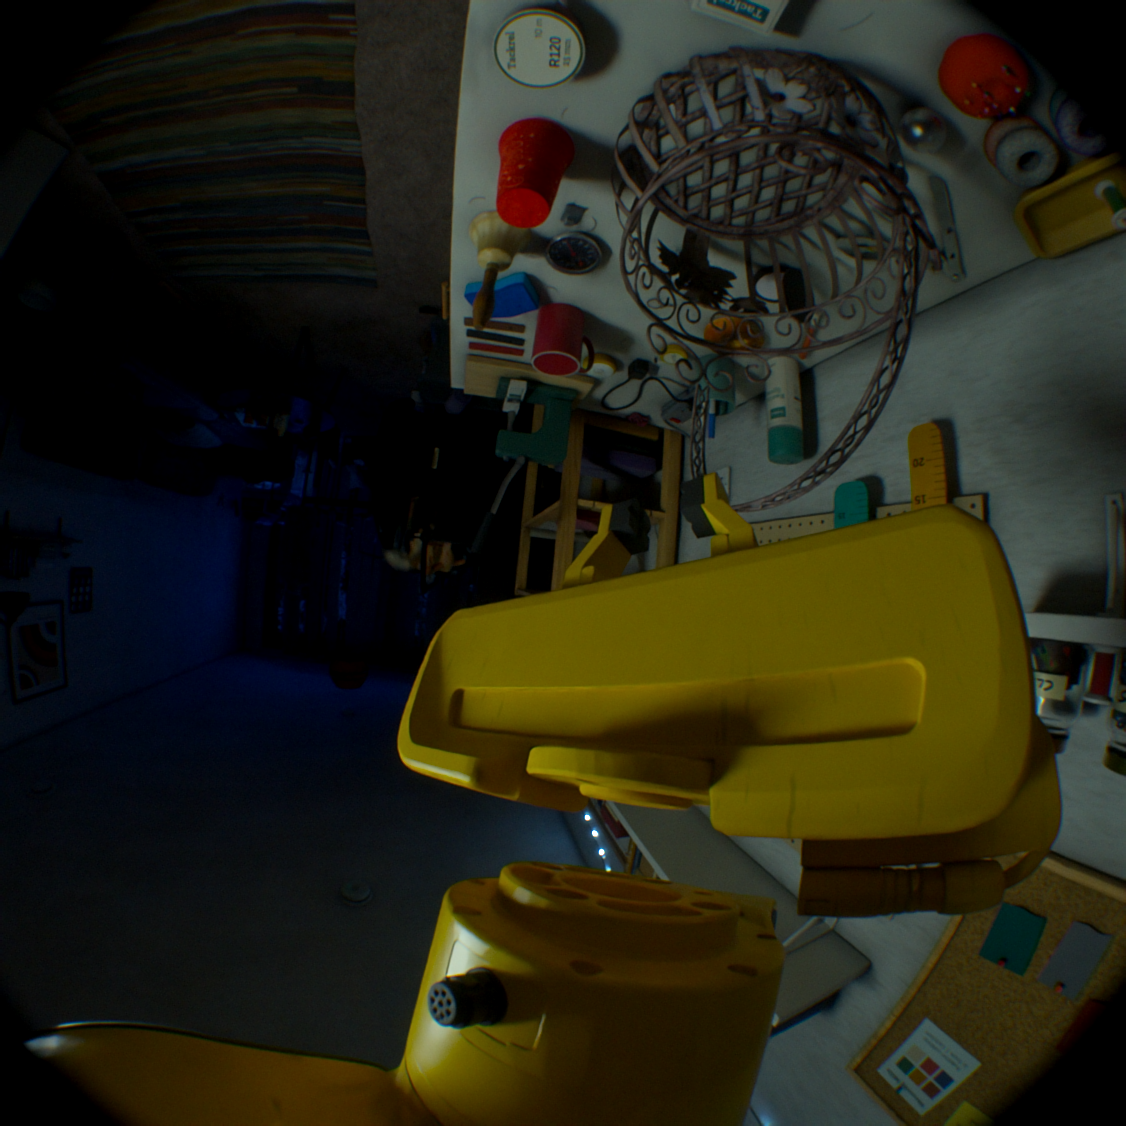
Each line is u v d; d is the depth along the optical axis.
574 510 0.994
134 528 1.979
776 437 0.595
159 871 0.786
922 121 0.115
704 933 0.057
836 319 0.448
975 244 0.214
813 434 0.619
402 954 0.849
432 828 1.570
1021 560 0.271
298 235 0.992
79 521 1.437
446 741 0.123
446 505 1.578
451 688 0.145
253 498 3.084
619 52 0.157
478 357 0.727
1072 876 0.122
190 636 2.785
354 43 0.359
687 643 0.096
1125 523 0.148
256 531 3.826
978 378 0.307
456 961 0.055
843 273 0.355
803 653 0.076
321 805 1.546
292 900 0.936
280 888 0.969
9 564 0.877
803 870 0.061
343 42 0.349
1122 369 0.124
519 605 0.148
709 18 0.111
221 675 2.867
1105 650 0.123
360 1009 0.615
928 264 0.274
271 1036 0.439
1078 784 0.160
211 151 0.531
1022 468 0.266
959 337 0.322
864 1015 0.269
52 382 0.740
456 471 1.583
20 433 0.890
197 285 1.121
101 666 1.656
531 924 0.063
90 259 0.612
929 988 0.207
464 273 0.483
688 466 1.059
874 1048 0.215
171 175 0.548
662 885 0.092
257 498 3.128
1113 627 0.111
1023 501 0.267
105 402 1.166
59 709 1.238
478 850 1.463
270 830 1.257
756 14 0.091
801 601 0.082
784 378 0.582
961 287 0.283
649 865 0.681
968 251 0.228
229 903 0.811
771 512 0.730
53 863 0.521
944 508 0.068
